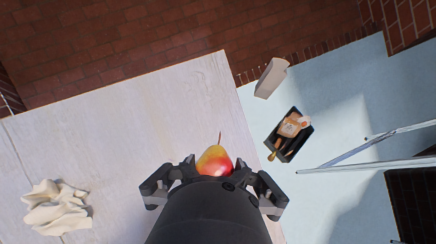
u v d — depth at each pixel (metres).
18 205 0.292
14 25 1.000
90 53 1.081
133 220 0.329
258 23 1.260
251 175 0.145
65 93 1.073
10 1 0.987
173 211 0.055
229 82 0.341
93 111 0.302
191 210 0.051
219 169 0.171
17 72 1.020
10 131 0.282
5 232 0.292
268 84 1.026
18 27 1.003
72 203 0.293
